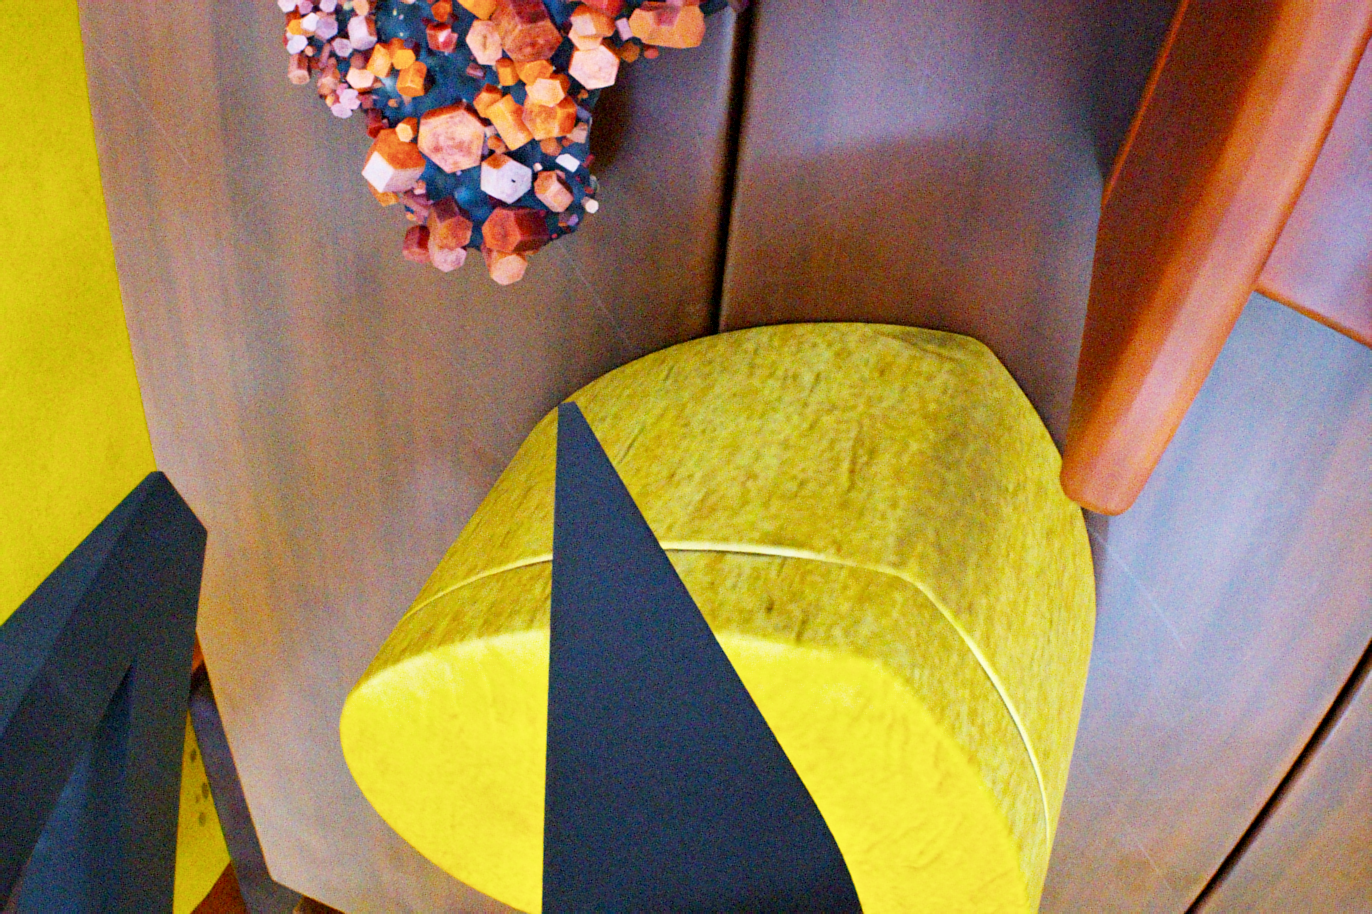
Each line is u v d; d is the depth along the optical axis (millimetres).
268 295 260
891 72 185
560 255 227
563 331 237
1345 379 182
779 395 199
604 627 93
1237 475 200
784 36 188
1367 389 181
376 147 199
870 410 191
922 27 179
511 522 205
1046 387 206
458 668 182
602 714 87
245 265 257
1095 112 176
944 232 197
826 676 156
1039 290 196
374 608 308
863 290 209
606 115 207
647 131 206
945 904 175
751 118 198
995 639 172
